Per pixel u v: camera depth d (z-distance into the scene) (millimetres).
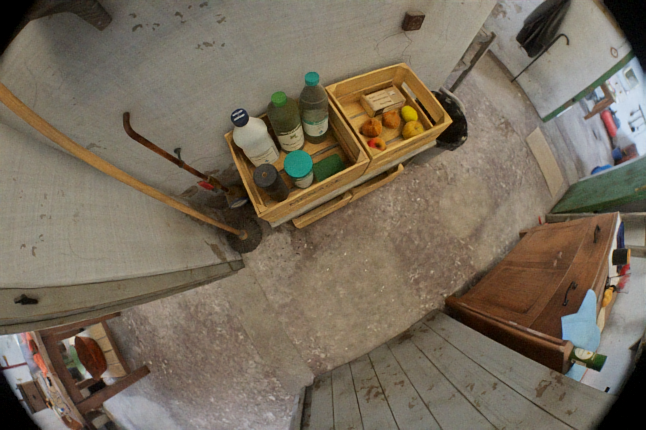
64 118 181
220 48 318
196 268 661
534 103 1222
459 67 928
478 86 1266
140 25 169
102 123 274
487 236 1097
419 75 752
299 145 652
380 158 578
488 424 229
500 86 1275
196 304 1081
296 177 547
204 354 1030
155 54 241
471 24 458
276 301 1082
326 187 593
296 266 1107
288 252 1119
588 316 212
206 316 1069
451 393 435
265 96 528
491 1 321
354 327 1049
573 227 572
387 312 1056
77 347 673
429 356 695
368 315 1057
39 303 98
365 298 1072
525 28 750
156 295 464
